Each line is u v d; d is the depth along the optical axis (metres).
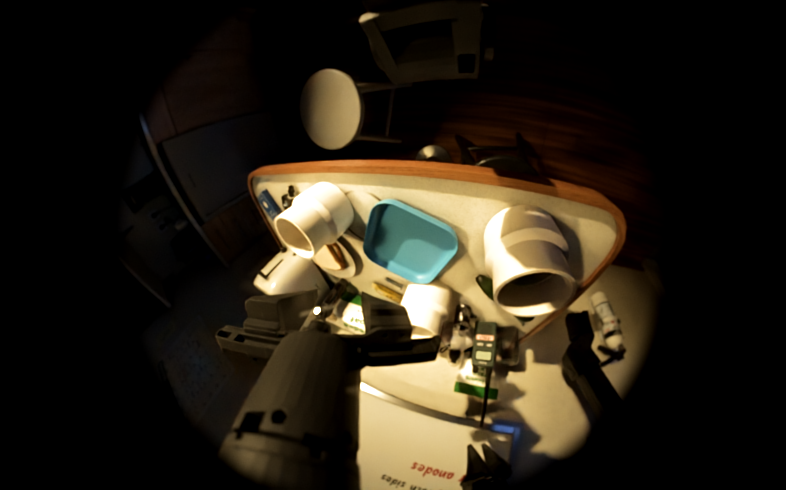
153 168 0.607
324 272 0.608
